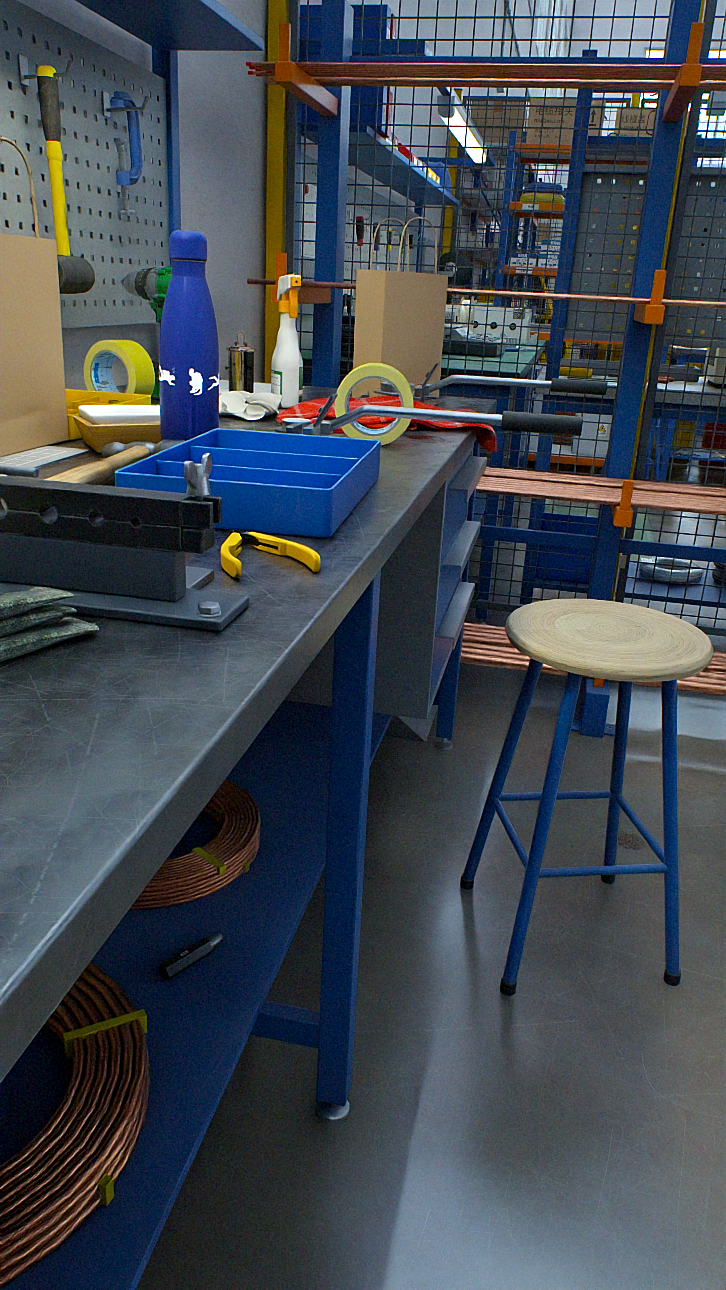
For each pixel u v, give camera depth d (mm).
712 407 2713
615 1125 1239
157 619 593
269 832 1561
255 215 2601
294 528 816
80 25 1631
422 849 1830
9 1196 874
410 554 1610
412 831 1889
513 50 9019
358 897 1105
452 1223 1097
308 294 2329
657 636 1398
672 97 1990
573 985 1488
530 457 5797
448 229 5966
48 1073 1069
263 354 2812
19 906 324
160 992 1199
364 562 762
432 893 1697
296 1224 1086
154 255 1901
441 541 1594
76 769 416
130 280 1674
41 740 440
